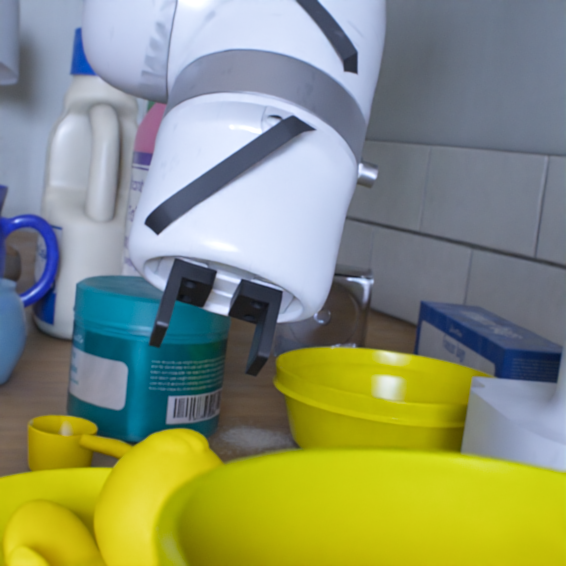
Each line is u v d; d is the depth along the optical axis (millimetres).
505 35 984
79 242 791
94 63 395
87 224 791
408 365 647
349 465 148
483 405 424
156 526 109
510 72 975
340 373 639
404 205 1126
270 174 344
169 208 333
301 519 144
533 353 659
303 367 621
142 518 253
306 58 353
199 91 351
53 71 1605
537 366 661
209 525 128
